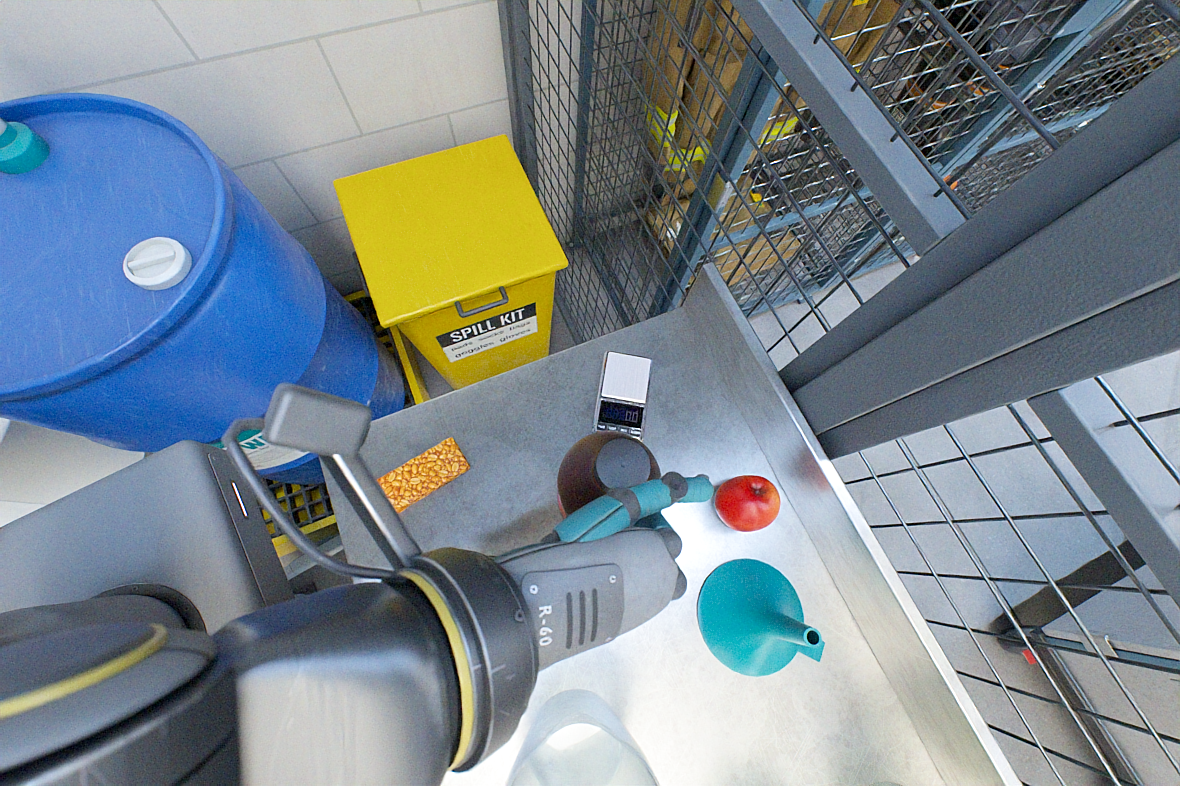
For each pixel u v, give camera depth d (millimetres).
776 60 340
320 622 105
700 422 537
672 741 435
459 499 492
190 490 435
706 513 504
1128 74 1751
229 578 414
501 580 141
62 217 600
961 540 360
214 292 598
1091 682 1093
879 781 436
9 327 550
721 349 529
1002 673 1310
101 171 626
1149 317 205
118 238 596
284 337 733
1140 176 185
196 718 80
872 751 443
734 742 438
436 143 1092
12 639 299
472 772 418
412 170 1010
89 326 557
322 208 1126
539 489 501
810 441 442
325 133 965
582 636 159
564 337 1553
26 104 630
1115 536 1457
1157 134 183
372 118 977
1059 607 1378
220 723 86
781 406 458
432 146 1095
